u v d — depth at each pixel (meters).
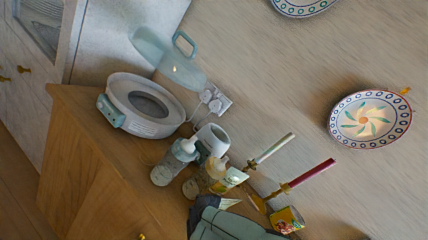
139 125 0.356
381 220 0.477
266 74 0.515
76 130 0.337
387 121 0.408
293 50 0.468
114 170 0.291
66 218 0.493
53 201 0.506
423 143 0.400
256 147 0.588
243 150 0.613
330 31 0.423
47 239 0.626
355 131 0.442
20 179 0.695
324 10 0.418
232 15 0.515
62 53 0.406
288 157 0.548
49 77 0.462
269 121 0.546
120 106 0.331
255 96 0.546
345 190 0.498
